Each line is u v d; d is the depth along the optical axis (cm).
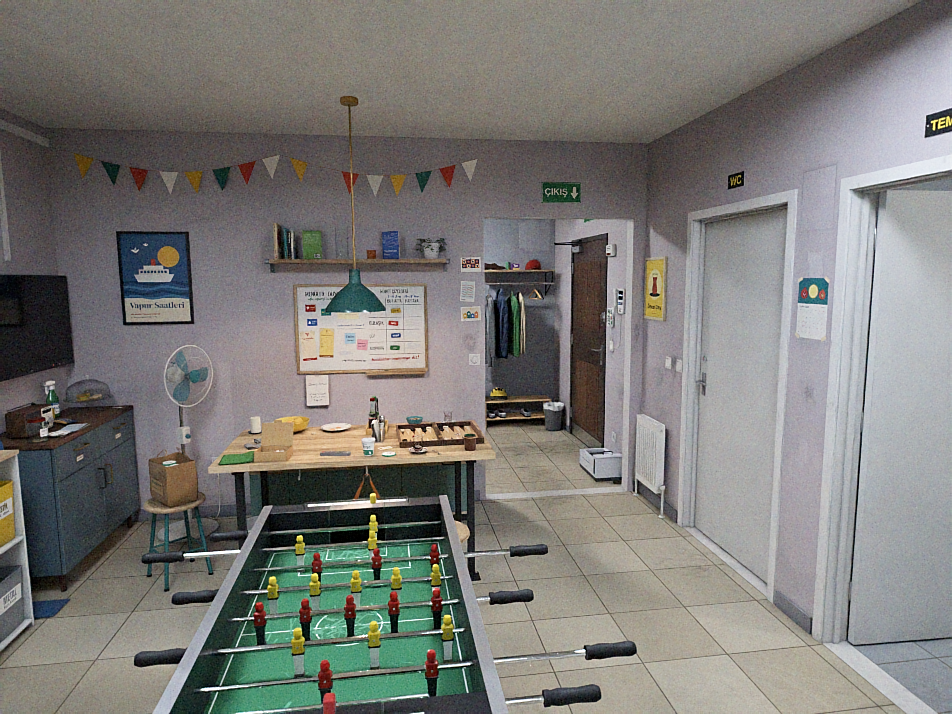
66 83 307.0
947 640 283.4
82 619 306.4
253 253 422.1
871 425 266.6
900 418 267.8
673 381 422.8
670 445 429.7
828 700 243.9
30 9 223.5
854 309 263.7
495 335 659.4
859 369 267.6
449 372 452.2
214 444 433.6
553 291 714.8
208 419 430.9
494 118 380.0
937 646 278.9
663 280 429.8
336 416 443.9
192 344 423.3
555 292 712.2
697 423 405.5
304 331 432.2
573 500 465.7
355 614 164.3
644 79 307.5
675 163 412.1
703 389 397.0
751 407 345.7
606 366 551.8
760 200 318.1
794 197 291.7
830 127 268.8
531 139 438.0
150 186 407.5
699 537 397.7
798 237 291.3
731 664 267.0
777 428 308.8
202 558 372.9
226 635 158.8
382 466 410.6
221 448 434.6
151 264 412.1
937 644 280.4
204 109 355.3
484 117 377.5
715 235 378.9
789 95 295.2
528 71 294.3
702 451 401.2
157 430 426.8
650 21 238.0
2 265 347.2
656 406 450.7
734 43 261.0
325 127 399.3
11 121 359.0
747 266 346.2
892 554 275.6
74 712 240.3
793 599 301.6
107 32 244.6
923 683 253.7
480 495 467.2
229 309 424.2
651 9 227.3
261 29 242.8
